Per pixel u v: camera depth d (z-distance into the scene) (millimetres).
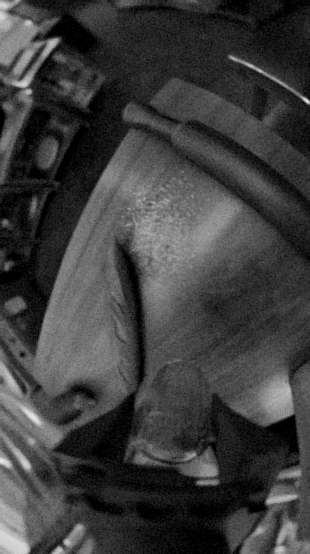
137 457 1247
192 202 206
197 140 141
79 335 372
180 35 522
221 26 392
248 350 239
